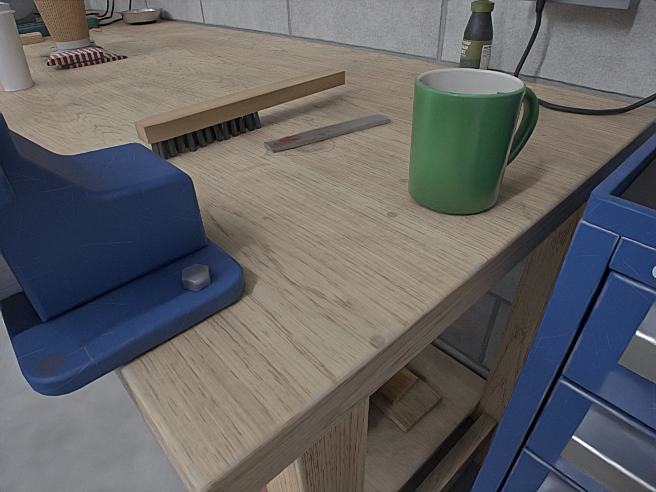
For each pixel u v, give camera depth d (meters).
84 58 0.861
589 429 0.249
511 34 0.652
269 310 0.250
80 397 1.244
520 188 0.365
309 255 0.294
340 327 0.238
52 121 0.565
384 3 0.800
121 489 1.020
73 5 0.862
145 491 1.016
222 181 0.392
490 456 0.369
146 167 0.250
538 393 0.296
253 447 0.182
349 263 0.285
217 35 1.121
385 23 0.819
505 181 0.376
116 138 0.498
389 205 0.347
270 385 0.207
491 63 0.697
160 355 0.224
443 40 0.744
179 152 0.447
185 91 0.659
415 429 0.895
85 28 0.909
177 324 0.231
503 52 0.674
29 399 1.239
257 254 0.297
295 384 0.207
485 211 0.335
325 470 0.311
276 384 0.208
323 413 0.211
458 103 0.277
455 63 0.746
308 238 0.311
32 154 0.207
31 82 0.742
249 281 0.273
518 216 0.327
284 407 0.197
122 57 0.906
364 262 0.286
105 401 1.231
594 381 0.257
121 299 0.240
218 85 0.681
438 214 0.333
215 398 0.202
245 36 1.087
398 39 0.813
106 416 1.190
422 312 0.246
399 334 0.235
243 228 0.325
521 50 0.651
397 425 0.904
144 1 1.564
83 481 1.036
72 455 1.093
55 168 0.211
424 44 0.775
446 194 0.319
